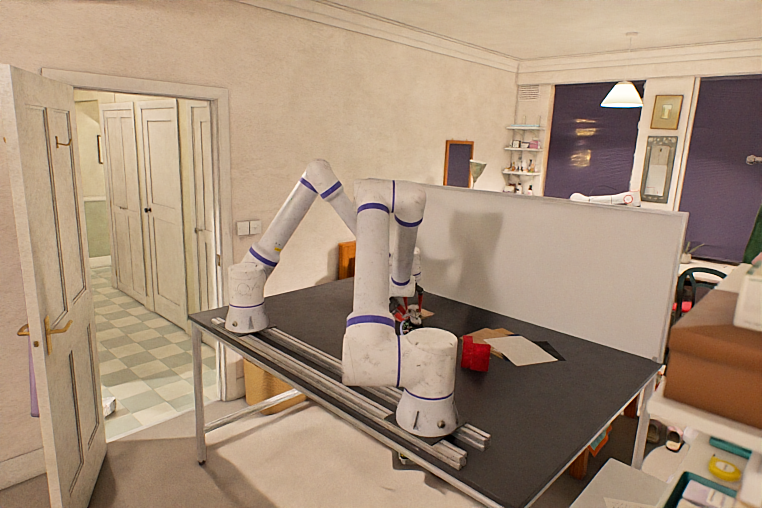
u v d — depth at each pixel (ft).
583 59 15.897
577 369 6.874
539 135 17.558
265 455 9.289
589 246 7.730
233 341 7.363
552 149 17.428
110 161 17.511
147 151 15.131
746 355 2.003
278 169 11.048
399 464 9.181
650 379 6.986
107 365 12.599
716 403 2.112
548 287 8.300
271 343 7.342
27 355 8.136
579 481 8.905
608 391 6.282
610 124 15.977
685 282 13.472
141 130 15.146
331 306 9.069
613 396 6.160
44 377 6.181
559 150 17.244
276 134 10.850
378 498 8.286
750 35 12.449
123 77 8.390
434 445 4.821
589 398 6.087
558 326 8.266
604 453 9.756
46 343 6.226
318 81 11.417
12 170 5.601
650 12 10.742
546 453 4.959
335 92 11.836
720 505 2.801
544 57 16.520
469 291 9.442
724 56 13.412
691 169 14.595
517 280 8.691
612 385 6.447
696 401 2.164
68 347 7.120
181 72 9.133
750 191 13.690
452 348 4.858
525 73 17.409
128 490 8.245
